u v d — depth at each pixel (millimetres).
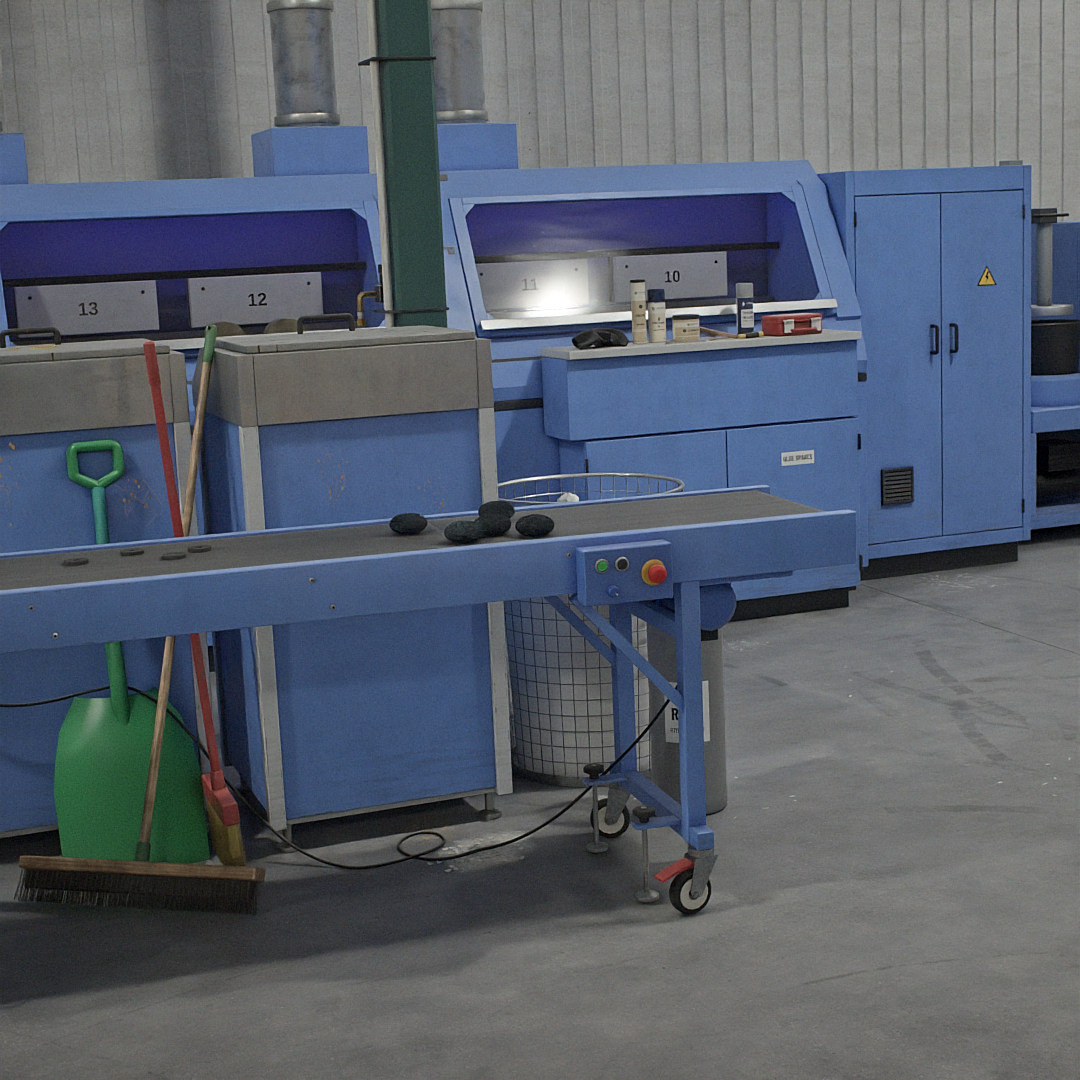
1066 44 9943
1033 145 9972
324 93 6860
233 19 8303
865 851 4256
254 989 3622
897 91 9616
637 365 6435
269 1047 3356
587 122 9010
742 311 6740
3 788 4390
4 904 4162
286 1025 3448
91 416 4326
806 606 6902
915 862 4168
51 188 6282
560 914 3948
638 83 9078
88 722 4322
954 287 7352
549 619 4765
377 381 4312
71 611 3453
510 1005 3492
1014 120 9905
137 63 8179
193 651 4229
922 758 4967
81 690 4424
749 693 5741
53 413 4293
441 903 4045
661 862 4243
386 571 3626
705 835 3879
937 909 3879
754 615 6825
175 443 4411
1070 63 9970
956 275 7348
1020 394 7544
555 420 6496
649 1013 3428
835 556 3921
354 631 4395
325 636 4370
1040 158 9995
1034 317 8816
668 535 3797
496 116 8835
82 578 3552
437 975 3650
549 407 6540
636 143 9121
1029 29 9855
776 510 4007
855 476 6825
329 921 3967
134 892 4058
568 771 4875
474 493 4455
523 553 3707
